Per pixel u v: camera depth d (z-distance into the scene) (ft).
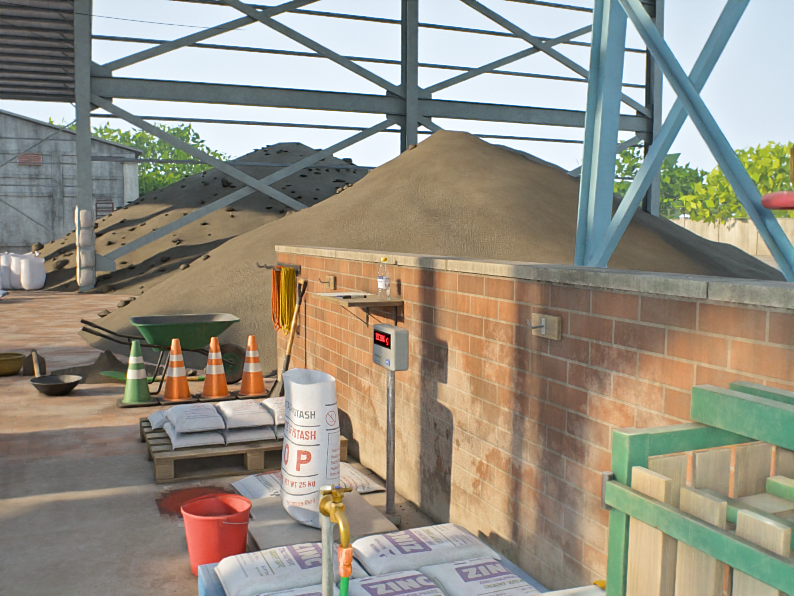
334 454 11.168
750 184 8.956
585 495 8.699
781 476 5.271
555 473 9.233
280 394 18.219
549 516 9.371
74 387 21.544
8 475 14.400
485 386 10.735
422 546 9.602
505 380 10.239
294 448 11.129
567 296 8.917
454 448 11.654
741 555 3.926
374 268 14.448
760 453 5.254
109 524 12.088
